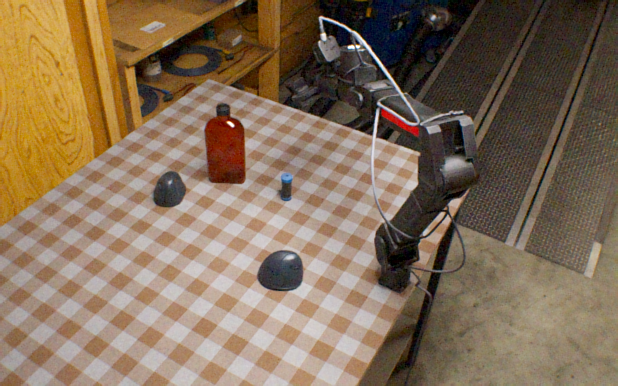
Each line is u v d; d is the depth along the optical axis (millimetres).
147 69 2246
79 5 1422
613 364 2091
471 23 3604
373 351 1083
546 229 2596
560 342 2165
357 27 3335
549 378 2041
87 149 1548
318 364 1057
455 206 1408
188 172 1461
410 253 1183
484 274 2421
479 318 2243
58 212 1328
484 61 3361
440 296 2322
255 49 2536
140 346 1066
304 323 1126
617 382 2031
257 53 2508
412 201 1016
